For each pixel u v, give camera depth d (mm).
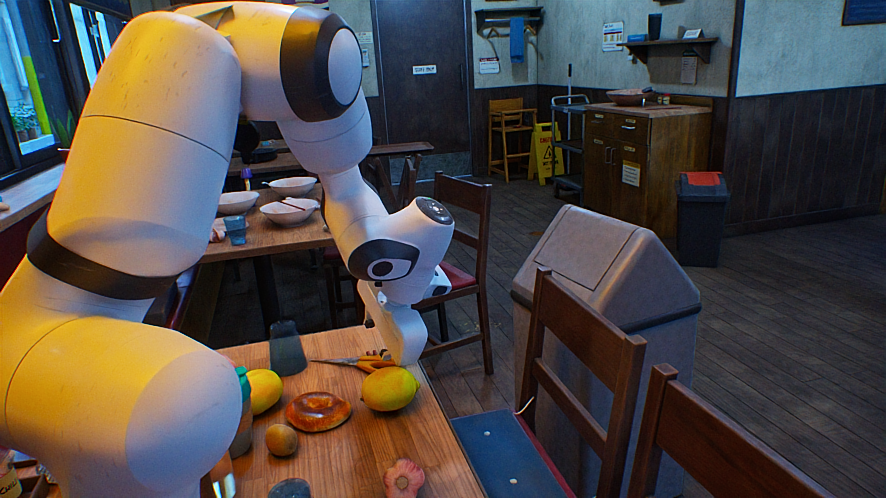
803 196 3974
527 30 6004
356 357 1154
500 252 3884
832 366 2329
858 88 3818
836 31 3651
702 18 3729
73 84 2822
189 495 444
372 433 936
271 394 989
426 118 6060
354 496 803
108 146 412
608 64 4843
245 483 841
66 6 2794
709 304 2938
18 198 1829
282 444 872
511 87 6132
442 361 2548
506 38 5971
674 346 1509
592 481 1521
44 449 375
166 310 2083
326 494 810
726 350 2496
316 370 1138
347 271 3728
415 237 890
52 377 374
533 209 4879
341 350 1211
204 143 443
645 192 3808
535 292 1335
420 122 6055
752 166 3787
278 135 5663
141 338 389
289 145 704
